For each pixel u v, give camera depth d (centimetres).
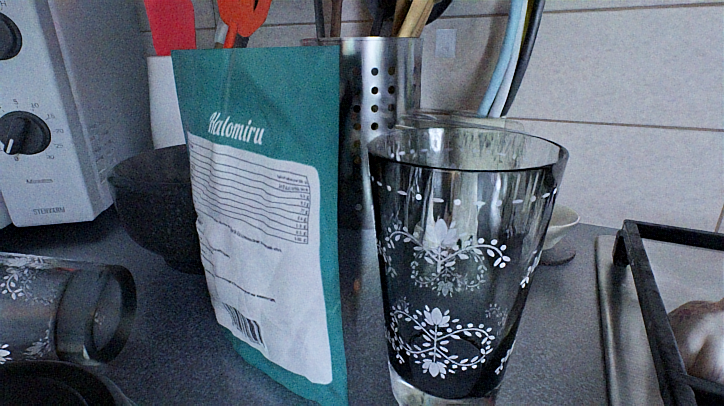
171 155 37.1
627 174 38.1
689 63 33.4
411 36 36.6
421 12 34.7
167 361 22.9
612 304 26.3
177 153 37.5
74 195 37.5
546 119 39.9
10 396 7.5
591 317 26.4
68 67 36.6
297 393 20.5
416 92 37.5
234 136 18.1
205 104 20.2
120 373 22.1
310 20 48.0
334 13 41.9
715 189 35.4
